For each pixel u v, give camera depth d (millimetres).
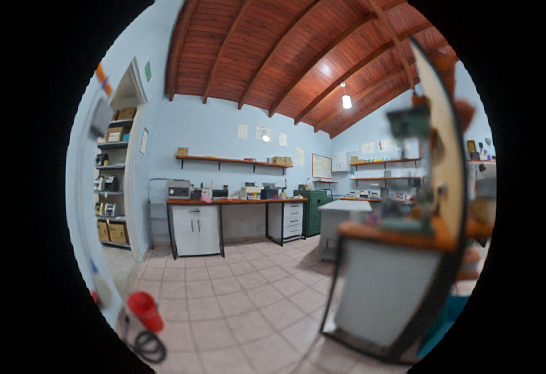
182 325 481
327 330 620
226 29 989
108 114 272
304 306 936
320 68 1936
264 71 1922
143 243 1169
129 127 1222
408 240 342
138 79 568
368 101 2734
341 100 2770
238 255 1943
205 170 2210
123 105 1014
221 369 235
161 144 1706
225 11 682
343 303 605
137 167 1111
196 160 2110
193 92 1893
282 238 2394
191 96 1936
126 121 1023
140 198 1258
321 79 2194
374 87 2112
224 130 2382
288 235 2535
